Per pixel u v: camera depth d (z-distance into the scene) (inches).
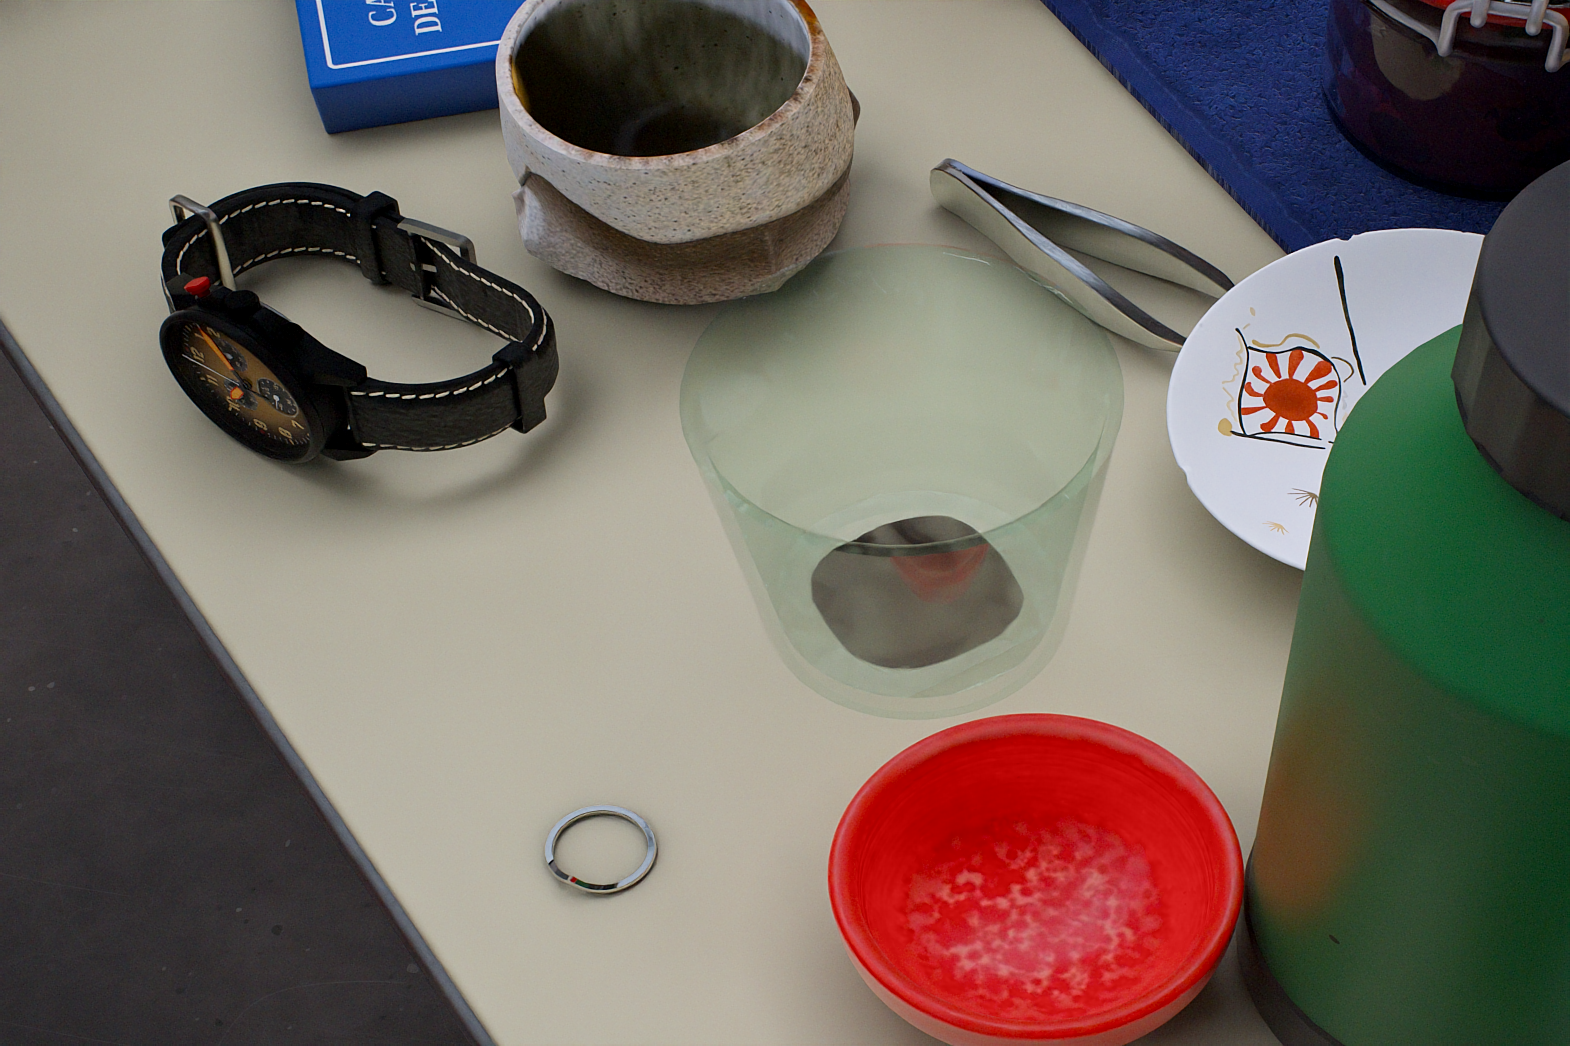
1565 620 15.01
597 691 23.74
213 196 26.67
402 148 26.86
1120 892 22.19
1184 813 21.63
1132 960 21.85
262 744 56.18
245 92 27.31
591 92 25.68
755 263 25.04
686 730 23.51
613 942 22.56
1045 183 26.27
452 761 23.47
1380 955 19.09
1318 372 24.31
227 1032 53.07
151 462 25.15
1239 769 23.08
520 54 24.53
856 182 26.39
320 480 24.96
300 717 23.75
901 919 22.02
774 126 23.69
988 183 25.57
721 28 25.47
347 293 26.01
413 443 24.30
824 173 24.57
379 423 24.16
